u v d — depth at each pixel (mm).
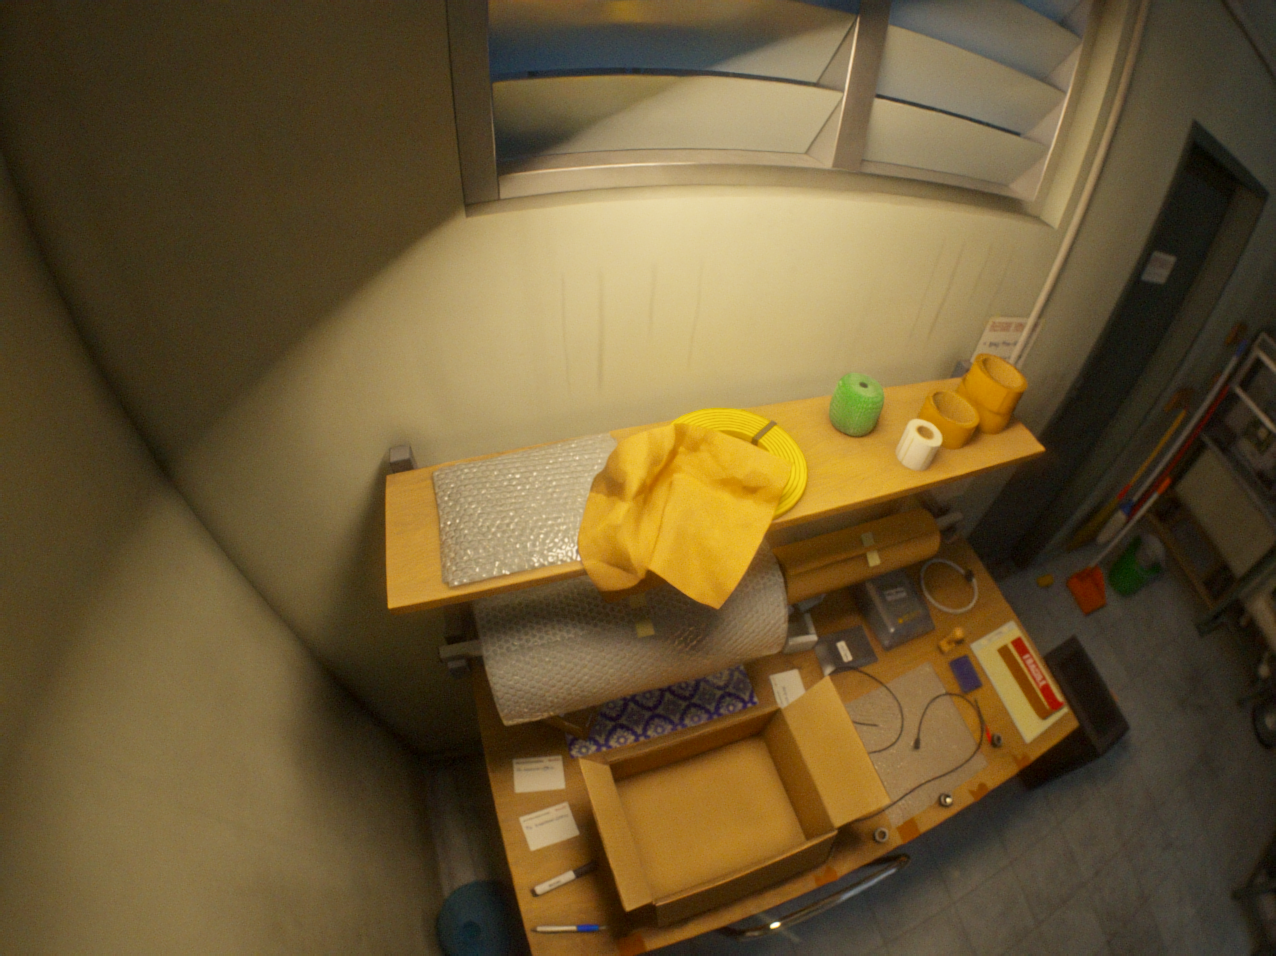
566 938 795
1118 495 1921
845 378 730
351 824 934
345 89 375
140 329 452
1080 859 1367
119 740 386
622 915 829
